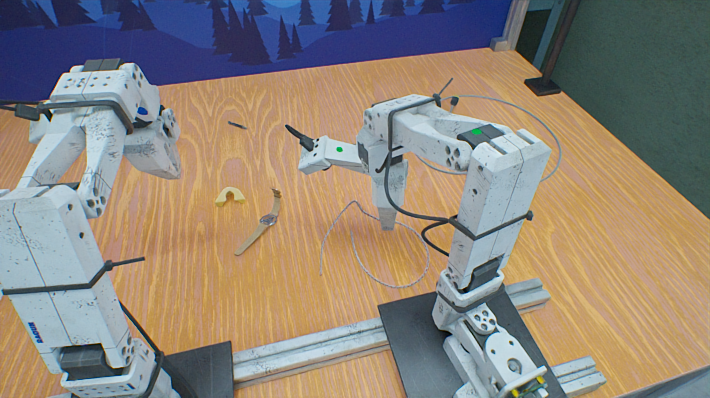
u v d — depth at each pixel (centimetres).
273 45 85.9
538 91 84.1
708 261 55.2
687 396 118.2
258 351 42.4
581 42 126.4
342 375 43.7
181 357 41.2
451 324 40.9
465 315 37.3
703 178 98.4
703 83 93.9
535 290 48.8
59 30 72.9
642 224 59.9
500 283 36.0
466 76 90.4
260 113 78.8
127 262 27.5
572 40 129.8
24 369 43.5
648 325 48.3
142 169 40.8
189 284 51.4
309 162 42.4
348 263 54.1
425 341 42.9
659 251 56.3
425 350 42.2
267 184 64.7
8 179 64.6
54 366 27.6
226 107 80.1
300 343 43.1
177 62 83.0
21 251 23.4
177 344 45.8
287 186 64.4
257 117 77.8
